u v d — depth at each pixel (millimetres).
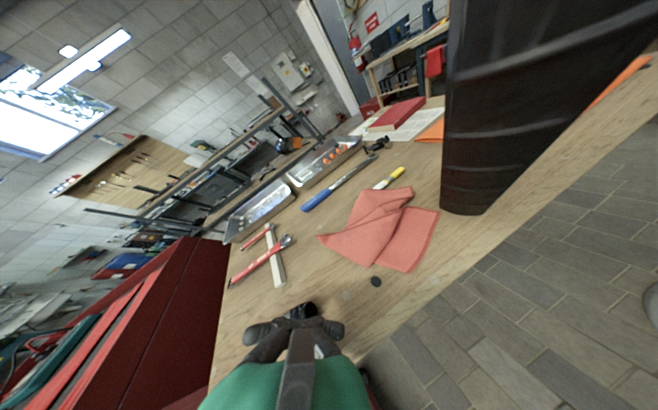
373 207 246
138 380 206
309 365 61
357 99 3008
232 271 341
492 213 162
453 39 51
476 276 618
